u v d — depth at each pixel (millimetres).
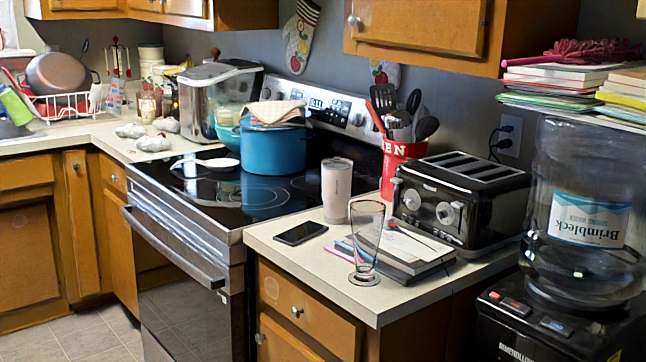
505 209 1478
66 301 2845
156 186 1955
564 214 1204
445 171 1539
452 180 1473
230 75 2382
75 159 2577
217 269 1704
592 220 1175
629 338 1269
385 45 1548
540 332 1241
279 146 2029
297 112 2036
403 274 1358
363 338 1342
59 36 2992
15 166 2431
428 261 1376
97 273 2785
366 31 1566
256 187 1947
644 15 1217
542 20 1343
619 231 1171
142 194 2102
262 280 1633
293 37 2335
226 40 2782
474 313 1523
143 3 2661
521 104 1262
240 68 2408
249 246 1669
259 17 2358
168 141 2332
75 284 2752
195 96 2356
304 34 2274
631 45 1355
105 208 2661
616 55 1275
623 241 1179
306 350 1533
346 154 2129
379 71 1984
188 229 1839
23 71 2932
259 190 1920
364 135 1980
